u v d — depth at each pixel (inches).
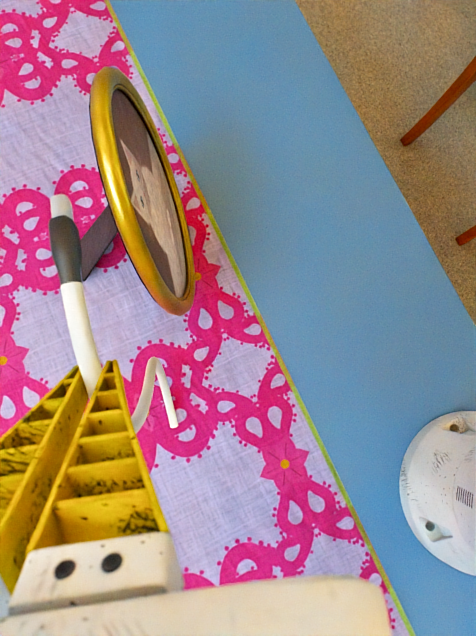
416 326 20.08
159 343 19.12
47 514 4.53
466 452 16.42
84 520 4.70
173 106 21.25
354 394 19.33
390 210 21.03
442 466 16.90
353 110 21.87
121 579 3.80
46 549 4.15
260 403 18.94
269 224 20.49
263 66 21.97
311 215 20.71
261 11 22.54
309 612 3.12
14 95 20.75
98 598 3.76
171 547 4.12
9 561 4.45
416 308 20.24
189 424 18.59
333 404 19.19
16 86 20.84
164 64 21.63
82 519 4.69
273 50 22.18
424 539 17.69
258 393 19.02
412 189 60.58
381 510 18.53
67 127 20.64
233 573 17.67
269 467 18.49
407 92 63.29
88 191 20.14
